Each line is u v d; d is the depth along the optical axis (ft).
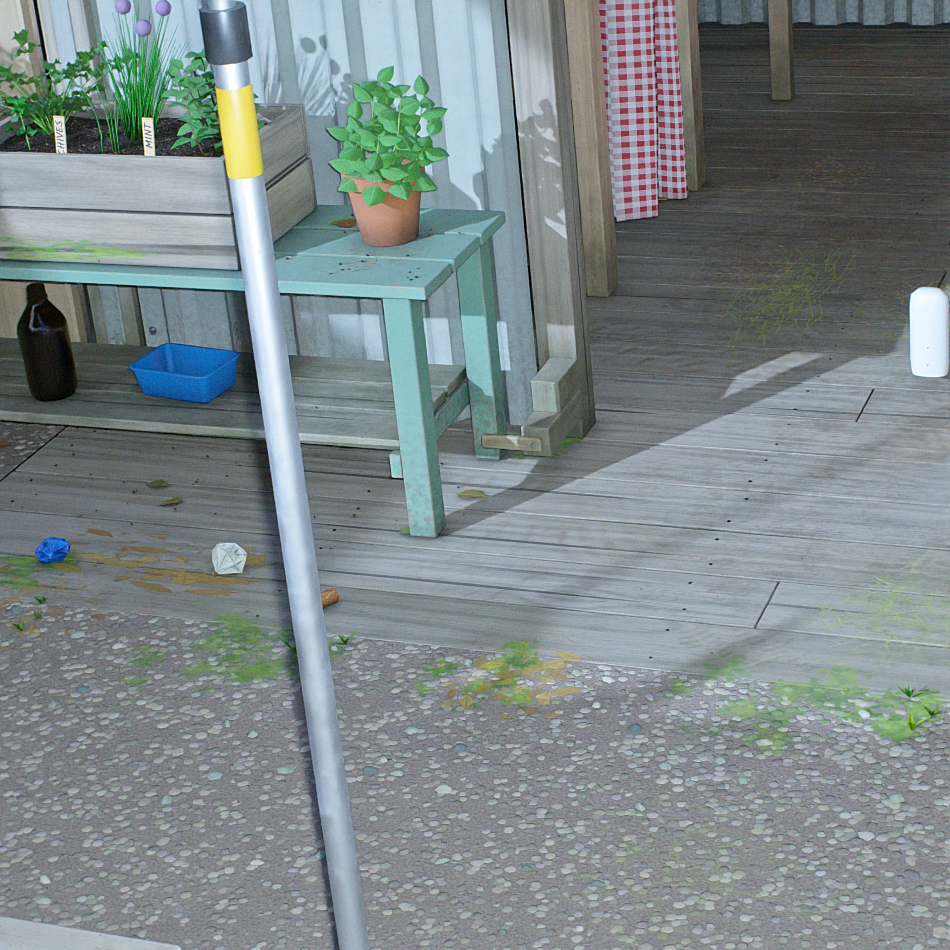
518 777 9.749
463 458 12.689
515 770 9.800
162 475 12.854
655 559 11.413
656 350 13.814
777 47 17.978
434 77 12.187
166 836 9.593
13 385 12.875
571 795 9.589
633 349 13.861
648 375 13.491
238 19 5.651
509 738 10.035
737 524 11.672
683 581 11.179
